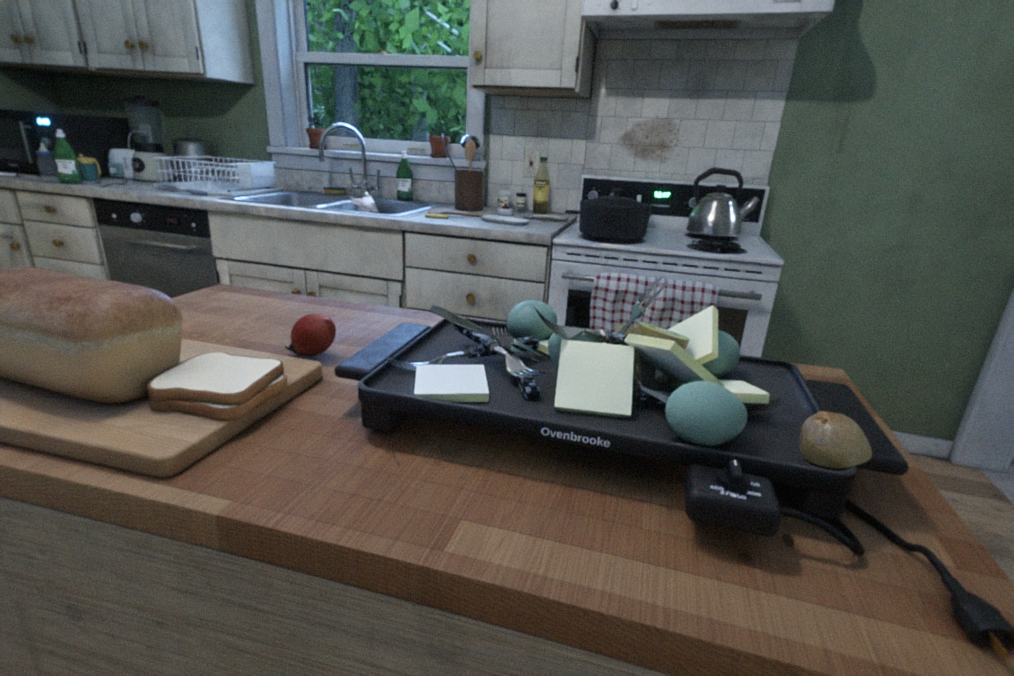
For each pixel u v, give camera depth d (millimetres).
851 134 2172
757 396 553
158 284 2563
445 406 544
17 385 624
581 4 1986
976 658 377
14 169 2781
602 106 2371
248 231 2327
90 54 2596
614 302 1901
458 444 591
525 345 675
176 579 511
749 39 2158
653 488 534
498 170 2576
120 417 568
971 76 2026
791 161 2253
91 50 2588
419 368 620
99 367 555
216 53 2526
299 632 489
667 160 2369
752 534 479
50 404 587
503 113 2489
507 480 533
